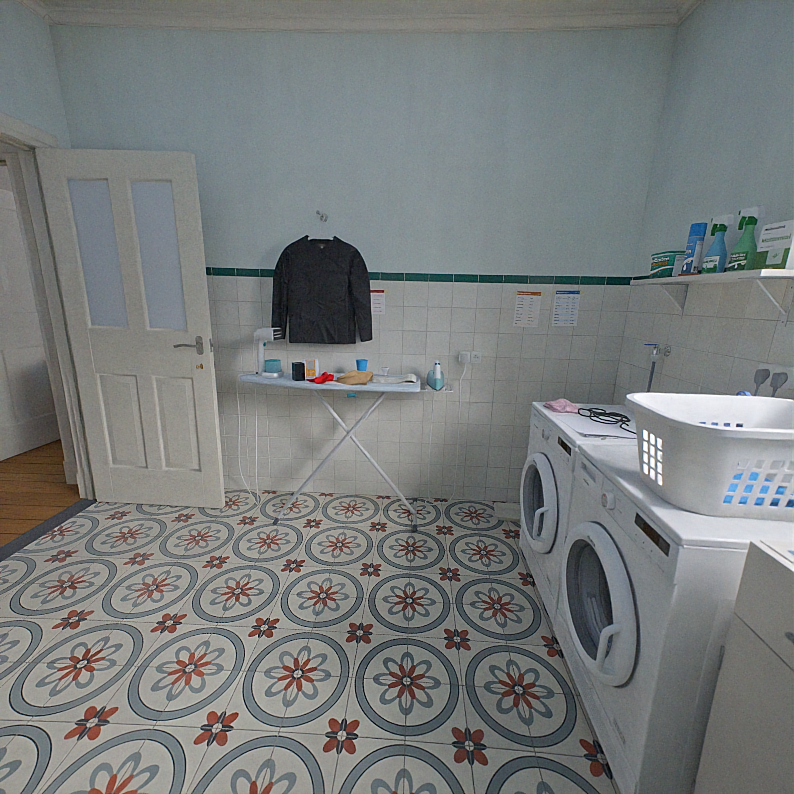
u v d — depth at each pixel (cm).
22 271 341.4
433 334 259.3
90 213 228.9
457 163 235.8
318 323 248.8
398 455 280.0
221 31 227.2
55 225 230.7
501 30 219.9
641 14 213.5
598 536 125.9
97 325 243.8
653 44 218.7
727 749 93.5
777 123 153.4
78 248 233.8
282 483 289.5
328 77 229.4
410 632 172.1
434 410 271.1
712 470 97.8
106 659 158.1
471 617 181.0
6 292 330.4
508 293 251.1
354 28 222.6
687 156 201.9
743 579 89.3
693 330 190.7
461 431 273.5
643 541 107.2
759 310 155.7
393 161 237.3
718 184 180.2
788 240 132.1
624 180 233.7
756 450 94.6
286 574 205.2
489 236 244.0
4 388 331.2
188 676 151.4
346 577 204.0
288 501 267.6
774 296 149.8
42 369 361.0
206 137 239.7
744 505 100.5
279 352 267.3
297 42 226.4
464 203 240.5
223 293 260.1
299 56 227.8
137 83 235.3
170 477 262.1
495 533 245.4
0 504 267.5
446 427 273.4
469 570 211.7
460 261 248.1
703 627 98.1
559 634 164.7
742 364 162.3
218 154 241.4
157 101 236.8
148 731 133.3
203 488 262.0
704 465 98.1
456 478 281.7
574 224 240.2
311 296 245.5
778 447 94.1
